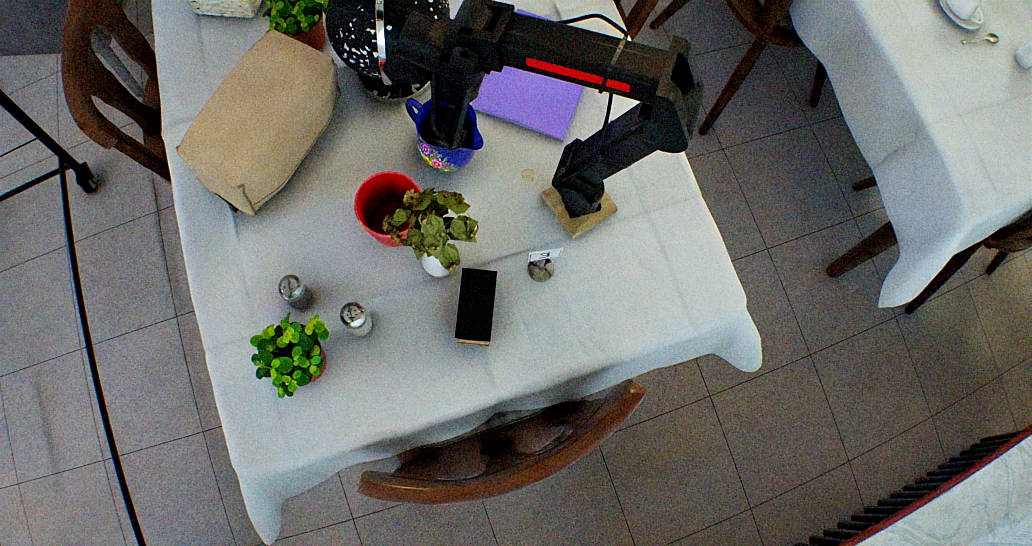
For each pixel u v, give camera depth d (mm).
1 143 1948
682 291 1162
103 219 1901
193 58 1231
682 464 1817
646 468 1809
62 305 1819
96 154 1957
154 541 1660
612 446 1820
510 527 1746
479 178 1194
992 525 1218
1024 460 1262
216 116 1020
